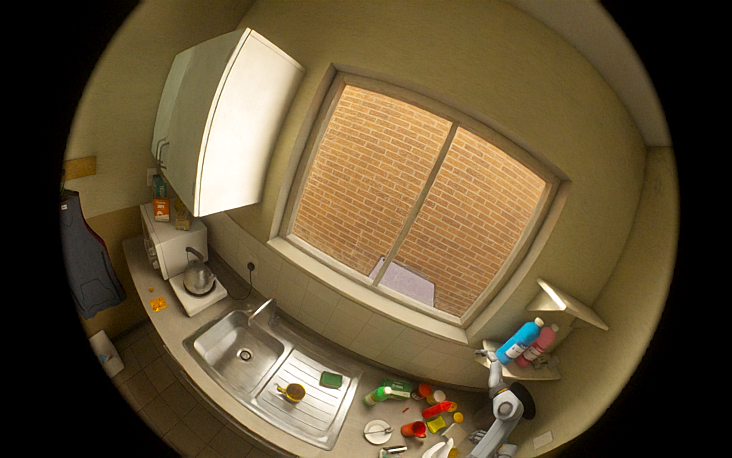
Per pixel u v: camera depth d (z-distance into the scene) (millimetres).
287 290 759
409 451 290
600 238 361
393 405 533
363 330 698
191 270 550
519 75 374
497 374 304
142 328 481
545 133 394
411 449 300
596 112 277
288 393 447
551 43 273
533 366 410
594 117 288
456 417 463
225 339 605
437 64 446
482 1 312
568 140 365
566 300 342
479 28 364
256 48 317
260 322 708
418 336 640
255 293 832
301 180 716
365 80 576
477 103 444
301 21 503
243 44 275
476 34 376
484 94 431
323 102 630
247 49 296
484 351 407
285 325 771
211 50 285
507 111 422
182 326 420
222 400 270
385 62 484
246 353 606
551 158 404
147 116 405
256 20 542
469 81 434
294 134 609
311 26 501
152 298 391
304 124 609
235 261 836
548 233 458
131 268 379
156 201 511
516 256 558
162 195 576
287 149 628
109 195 288
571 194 397
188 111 344
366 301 659
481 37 374
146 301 351
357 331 708
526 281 497
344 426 383
